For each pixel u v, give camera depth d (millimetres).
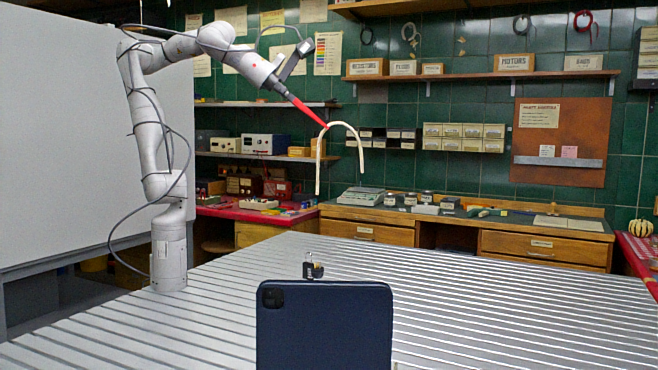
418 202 2778
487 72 2597
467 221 2281
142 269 3085
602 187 2387
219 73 3440
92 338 955
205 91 3519
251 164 3377
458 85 2674
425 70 2607
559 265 2110
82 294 2810
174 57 1245
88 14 4015
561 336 1009
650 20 2227
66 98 1887
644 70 2130
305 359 601
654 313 1145
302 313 592
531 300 1220
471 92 2646
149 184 1176
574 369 871
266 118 3296
